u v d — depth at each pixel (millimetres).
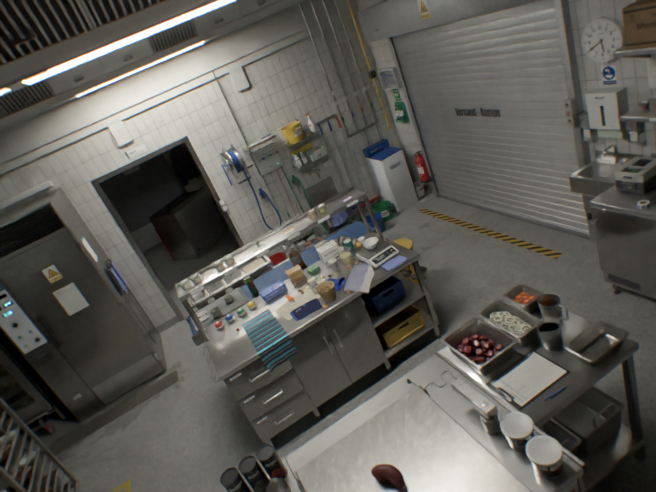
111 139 5407
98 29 1895
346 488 2082
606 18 3339
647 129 3521
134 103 5349
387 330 4156
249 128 6001
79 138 5245
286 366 3508
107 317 4940
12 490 3370
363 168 6806
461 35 4652
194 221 8147
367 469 2125
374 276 3675
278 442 3782
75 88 4491
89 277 4764
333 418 3780
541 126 4342
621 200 3295
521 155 4762
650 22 2841
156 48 4662
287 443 3737
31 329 4676
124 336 5065
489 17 4231
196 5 2060
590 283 3994
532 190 4880
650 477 2542
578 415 2789
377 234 4197
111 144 5420
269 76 5928
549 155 4442
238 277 4564
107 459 4414
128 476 4105
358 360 3765
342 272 3925
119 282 5285
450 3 4133
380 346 3818
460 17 4113
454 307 4403
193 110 5676
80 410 5087
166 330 6257
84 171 5383
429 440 2133
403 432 2224
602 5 3351
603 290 3866
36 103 4395
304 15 5830
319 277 4003
